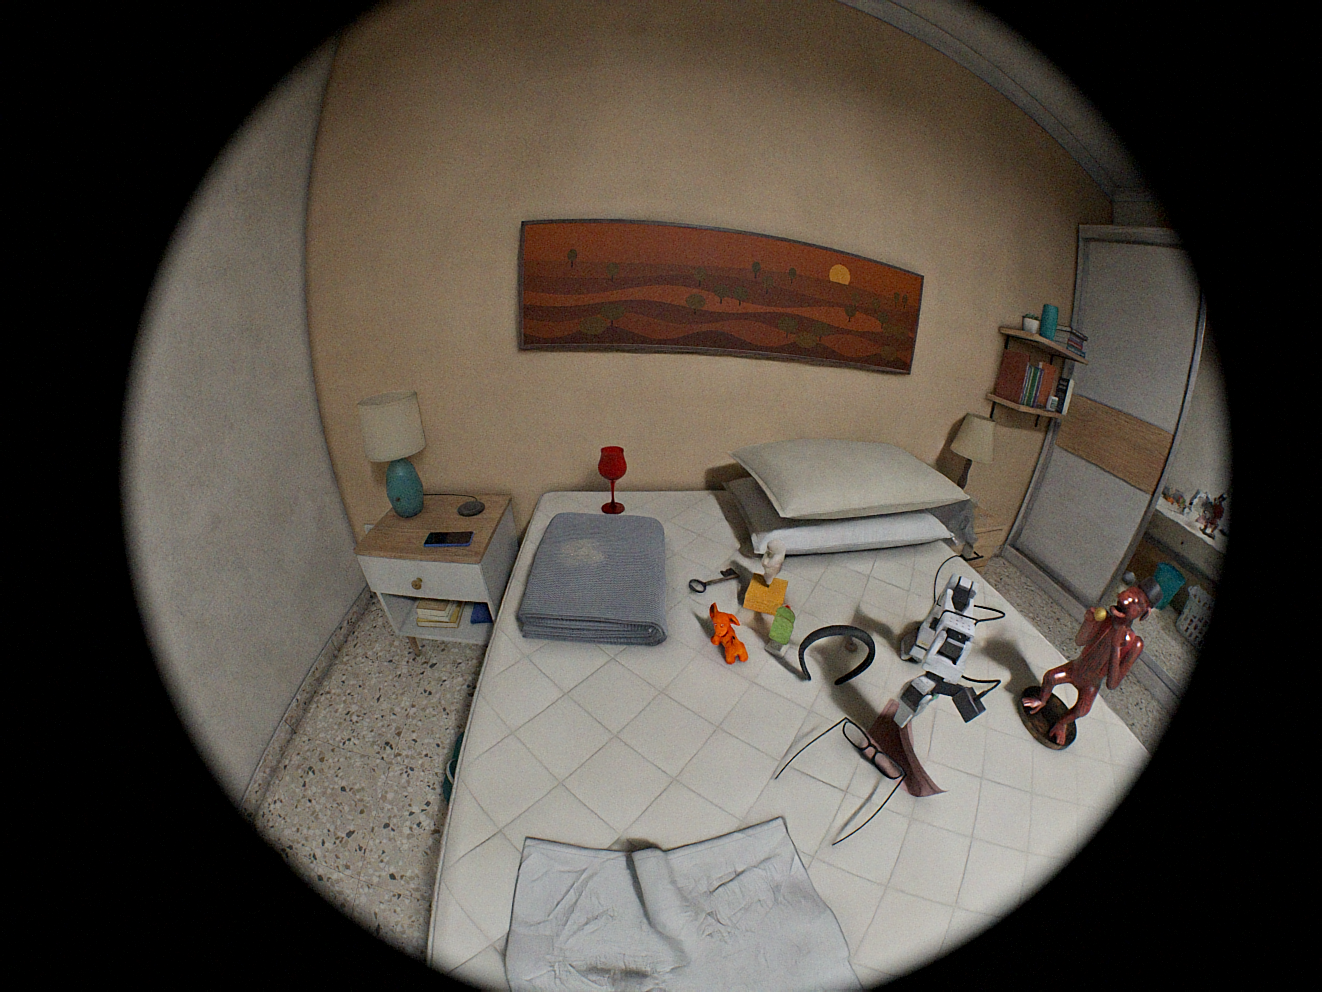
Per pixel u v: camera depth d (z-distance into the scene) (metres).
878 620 0.738
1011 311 1.239
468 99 0.705
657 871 0.271
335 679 0.894
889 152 0.930
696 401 1.239
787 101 0.839
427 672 1.058
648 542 0.856
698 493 1.292
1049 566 1.527
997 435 1.506
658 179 0.930
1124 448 1.058
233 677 0.479
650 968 0.168
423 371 1.055
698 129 0.869
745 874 0.288
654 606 0.669
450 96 0.684
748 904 0.248
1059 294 1.224
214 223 0.364
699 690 0.584
